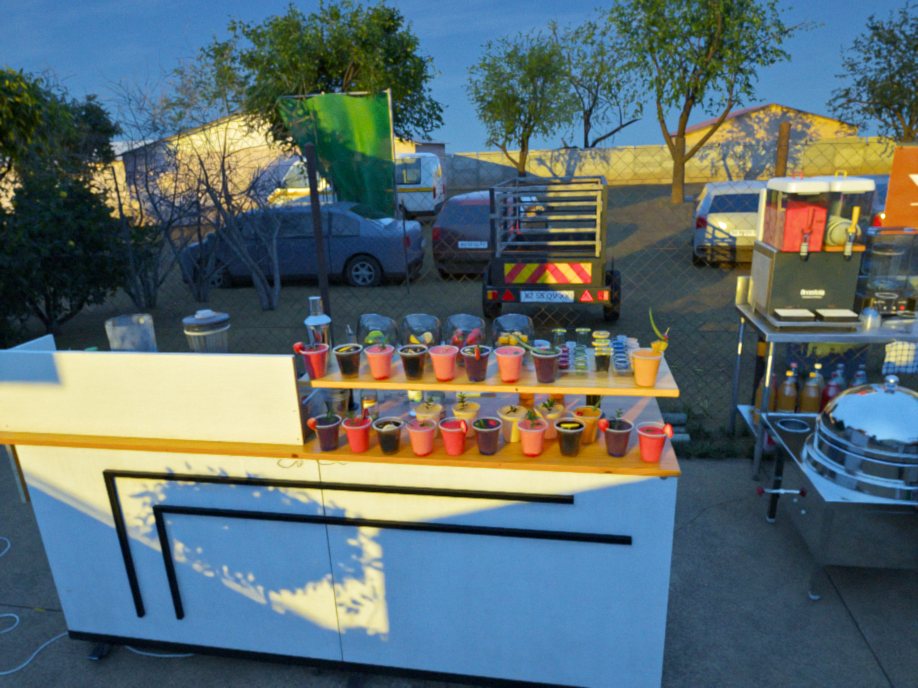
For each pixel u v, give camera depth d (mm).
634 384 1836
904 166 3398
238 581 2150
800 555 2791
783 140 3492
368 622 2106
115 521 2137
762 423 3100
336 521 1974
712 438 3886
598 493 1807
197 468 2030
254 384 1947
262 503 2028
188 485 2058
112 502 2113
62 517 2202
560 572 1912
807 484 2535
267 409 1967
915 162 3380
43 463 2139
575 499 1826
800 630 2366
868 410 2419
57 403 2106
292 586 2115
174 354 1972
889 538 2402
